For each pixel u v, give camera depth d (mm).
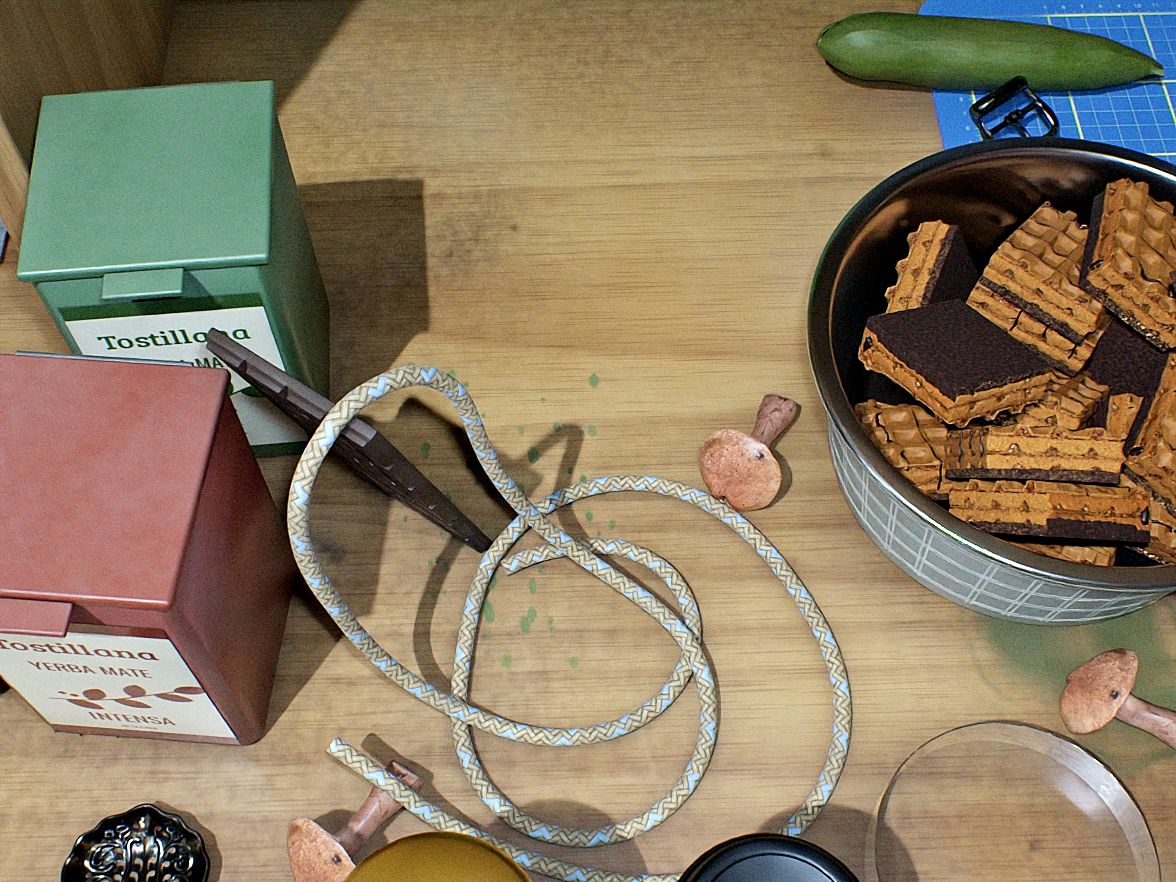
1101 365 579
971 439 507
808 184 680
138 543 422
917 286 564
